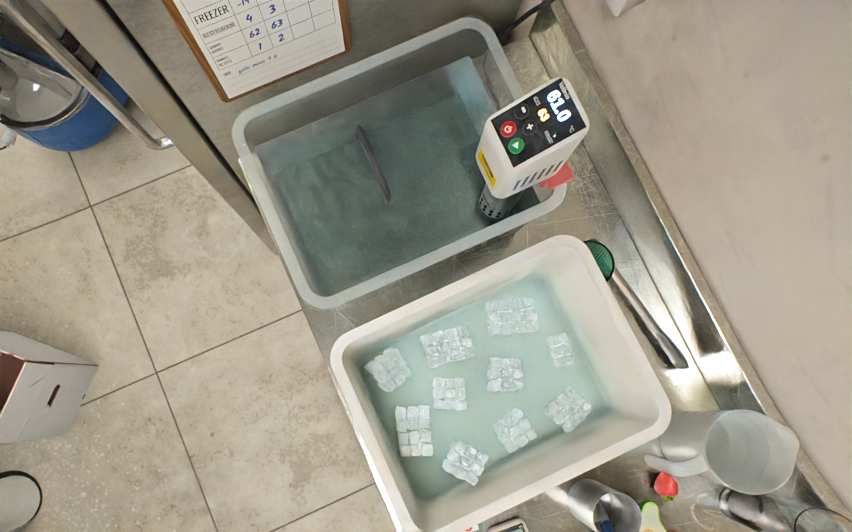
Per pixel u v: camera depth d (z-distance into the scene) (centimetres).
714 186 73.7
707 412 79.4
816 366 71.2
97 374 175.6
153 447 172.7
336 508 170.3
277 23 71.1
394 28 84.3
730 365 81.6
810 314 68.3
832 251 62.3
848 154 57.1
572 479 87.7
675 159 78.7
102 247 180.9
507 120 61.8
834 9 54.6
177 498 170.7
